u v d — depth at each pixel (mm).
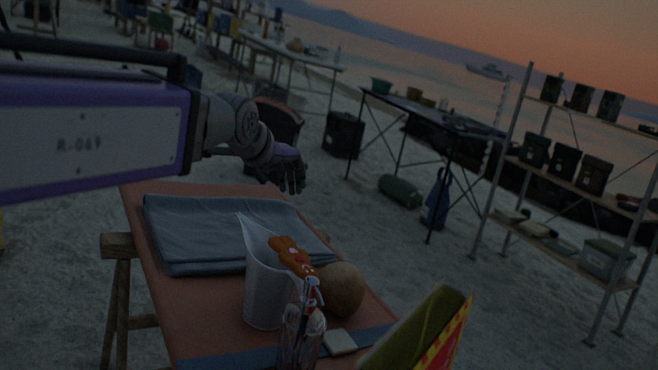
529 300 2797
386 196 3905
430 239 3279
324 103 7620
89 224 2214
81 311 1663
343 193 3680
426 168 5305
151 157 506
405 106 3412
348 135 4598
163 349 1604
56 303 1665
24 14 7150
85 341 1540
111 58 471
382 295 2366
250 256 912
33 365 1396
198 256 1082
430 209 3446
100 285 1825
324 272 1048
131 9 8214
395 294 2413
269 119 3286
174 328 859
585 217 5084
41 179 398
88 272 1878
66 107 401
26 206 2205
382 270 2626
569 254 2713
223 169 3424
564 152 2766
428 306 650
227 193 1543
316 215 3105
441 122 3128
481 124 3427
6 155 366
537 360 2203
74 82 420
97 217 2294
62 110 397
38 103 378
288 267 908
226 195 1525
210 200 1349
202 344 847
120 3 8652
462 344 2152
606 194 2704
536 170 2807
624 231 5449
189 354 812
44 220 2138
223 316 943
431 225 3151
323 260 1263
